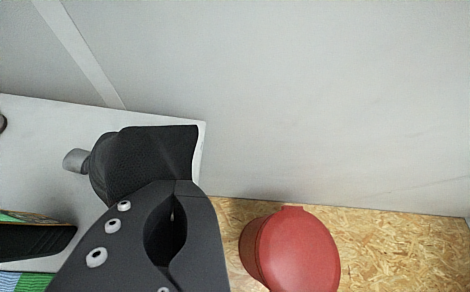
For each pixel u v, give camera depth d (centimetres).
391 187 70.6
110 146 14.1
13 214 15.5
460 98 27.2
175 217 12.0
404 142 39.3
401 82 24.9
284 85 26.3
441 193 74.3
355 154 45.8
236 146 44.9
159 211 10.6
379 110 30.2
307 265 57.8
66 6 18.4
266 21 18.6
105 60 23.8
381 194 80.9
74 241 20.1
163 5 17.8
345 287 92.8
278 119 33.9
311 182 69.9
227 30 19.6
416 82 24.8
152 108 32.6
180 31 19.9
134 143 13.8
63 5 18.4
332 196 90.2
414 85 25.3
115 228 8.0
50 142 24.3
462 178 57.1
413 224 115.7
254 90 27.5
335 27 18.8
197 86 27.2
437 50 20.7
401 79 24.4
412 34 19.3
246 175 65.6
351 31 19.1
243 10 17.8
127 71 25.3
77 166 21.1
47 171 22.7
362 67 23.0
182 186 13.0
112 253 7.1
